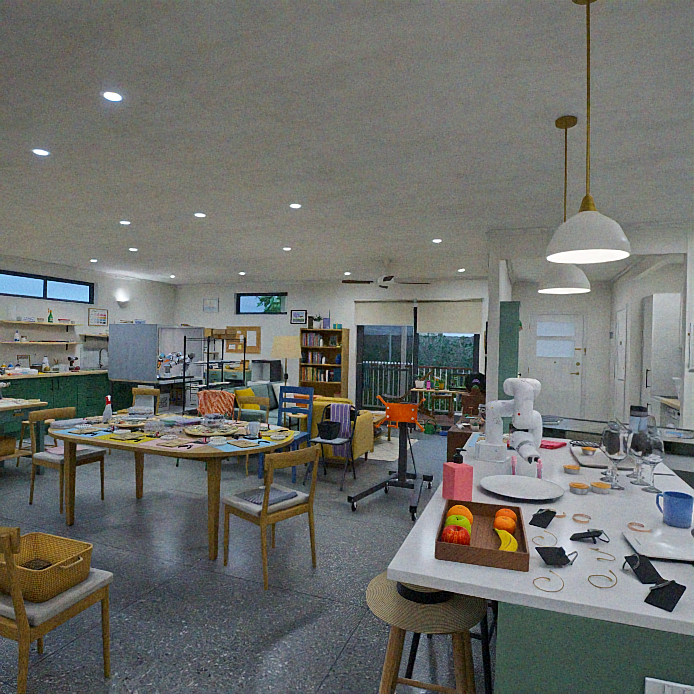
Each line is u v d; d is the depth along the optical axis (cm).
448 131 252.2
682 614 94.9
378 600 145.5
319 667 209.0
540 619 102.5
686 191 332.0
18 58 189.2
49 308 722.4
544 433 331.3
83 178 338.0
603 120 232.9
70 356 772.7
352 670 207.5
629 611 96.3
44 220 462.7
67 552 198.7
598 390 793.6
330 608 257.5
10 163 308.4
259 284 925.1
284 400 540.2
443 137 259.9
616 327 735.2
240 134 262.0
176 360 775.5
